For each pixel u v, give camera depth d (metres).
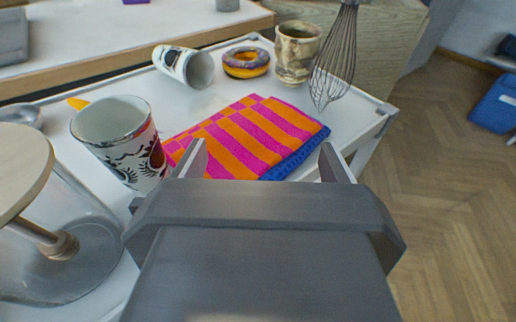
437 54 2.419
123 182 0.263
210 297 0.067
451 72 2.187
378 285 0.071
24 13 0.601
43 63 0.502
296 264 0.076
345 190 0.100
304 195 0.097
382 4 1.091
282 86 0.462
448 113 1.787
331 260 0.077
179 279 0.071
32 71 0.482
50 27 0.621
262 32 0.839
